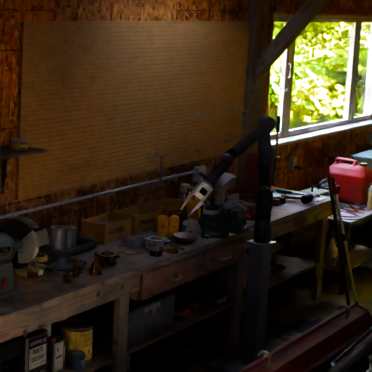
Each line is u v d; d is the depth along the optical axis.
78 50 5.689
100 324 5.711
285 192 7.668
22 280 5.101
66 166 5.758
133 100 6.224
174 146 6.704
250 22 7.340
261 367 4.650
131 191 6.402
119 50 6.021
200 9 6.771
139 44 6.187
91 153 5.941
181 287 6.776
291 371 4.773
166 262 5.676
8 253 4.782
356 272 8.553
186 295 6.532
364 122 9.685
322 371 5.079
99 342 5.685
